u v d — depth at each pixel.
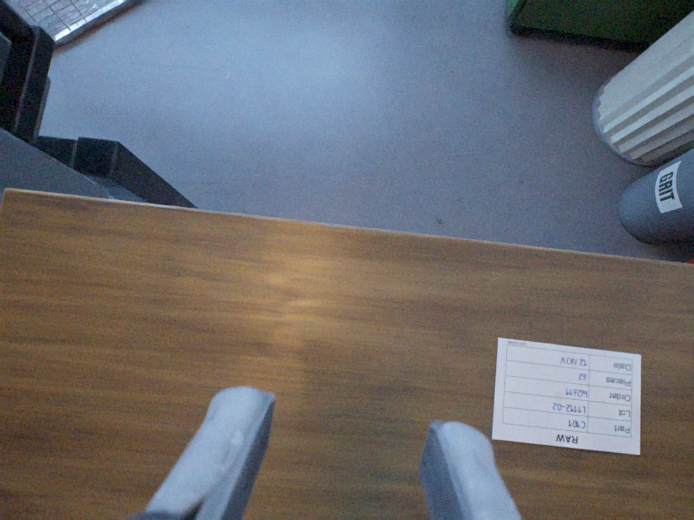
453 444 0.080
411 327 0.250
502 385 0.247
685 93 0.920
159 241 0.248
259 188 1.098
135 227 0.248
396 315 0.250
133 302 0.242
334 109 1.145
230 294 0.246
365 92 1.158
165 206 0.252
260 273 0.249
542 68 1.204
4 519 0.221
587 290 0.260
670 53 0.925
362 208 1.107
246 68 1.147
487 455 0.079
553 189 1.149
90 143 0.458
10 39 0.313
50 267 0.242
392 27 1.194
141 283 0.244
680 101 0.934
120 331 0.239
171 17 1.156
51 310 0.238
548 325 0.255
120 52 1.131
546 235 1.128
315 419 0.238
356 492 0.234
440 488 0.076
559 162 1.163
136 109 1.110
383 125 1.147
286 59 1.158
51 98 1.100
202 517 0.056
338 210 1.102
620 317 0.259
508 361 0.249
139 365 0.237
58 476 0.225
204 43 1.150
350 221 1.100
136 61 1.130
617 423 0.248
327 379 0.242
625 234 1.143
